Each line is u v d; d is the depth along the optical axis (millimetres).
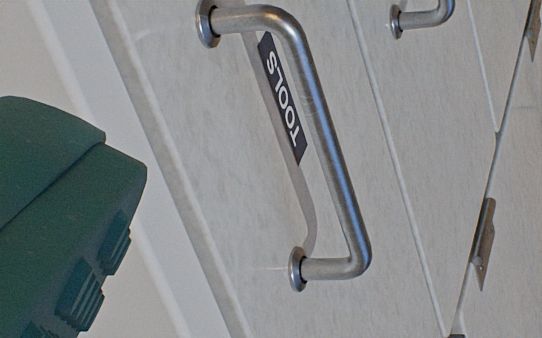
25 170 58
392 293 711
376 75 702
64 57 375
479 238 906
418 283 762
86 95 385
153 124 459
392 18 730
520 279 1053
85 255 58
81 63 383
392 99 729
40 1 364
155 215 424
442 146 831
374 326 677
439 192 818
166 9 464
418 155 775
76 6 382
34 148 61
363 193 670
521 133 1087
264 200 543
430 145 803
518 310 1040
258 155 539
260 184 539
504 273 995
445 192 833
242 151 523
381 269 694
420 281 766
